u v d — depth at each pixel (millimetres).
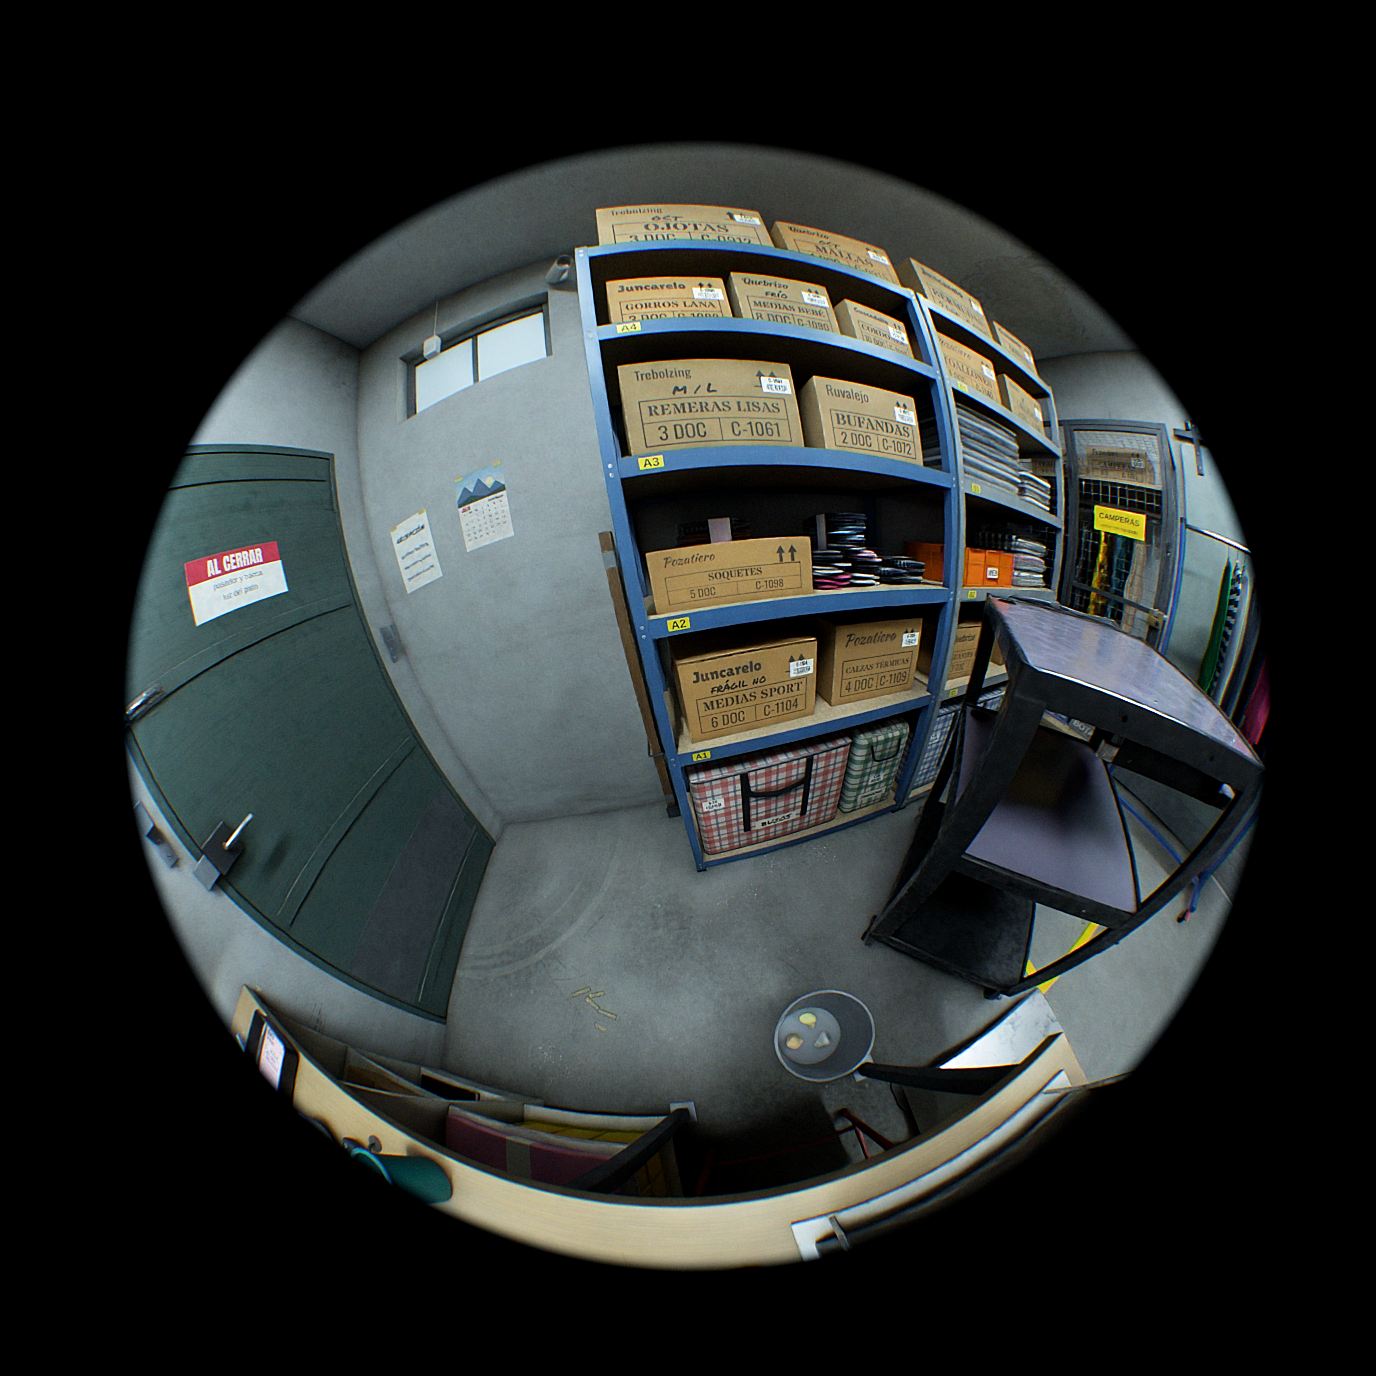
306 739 445
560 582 991
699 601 694
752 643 819
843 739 1009
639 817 1489
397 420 489
